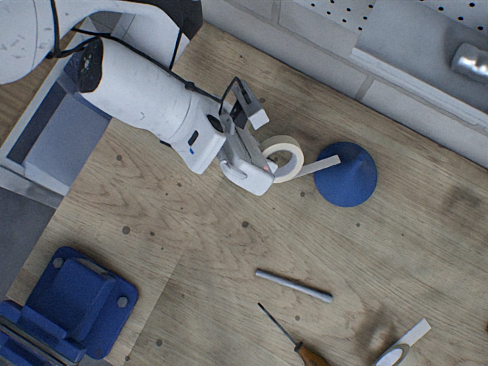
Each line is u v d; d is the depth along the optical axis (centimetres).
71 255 75.4
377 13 50.9
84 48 58.5
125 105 52.8
